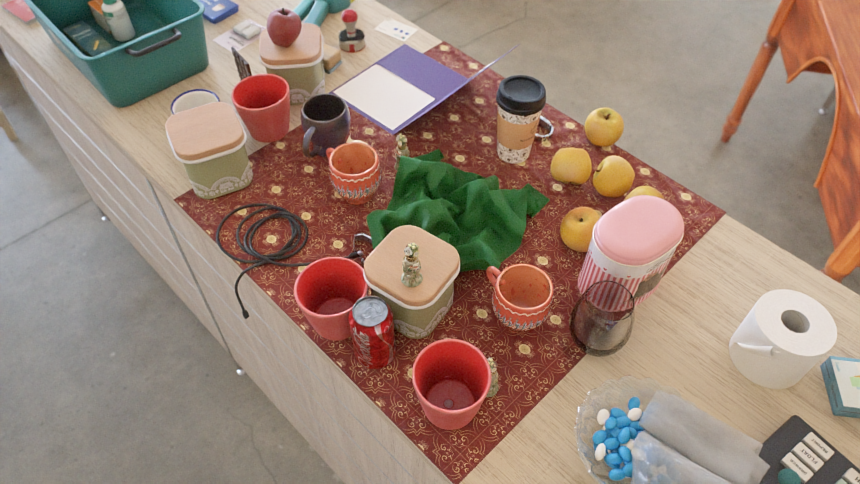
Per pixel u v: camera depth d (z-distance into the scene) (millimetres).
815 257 2319
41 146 2638
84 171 2042
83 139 1687
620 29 3153
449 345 917
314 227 1160
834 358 972
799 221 2420
